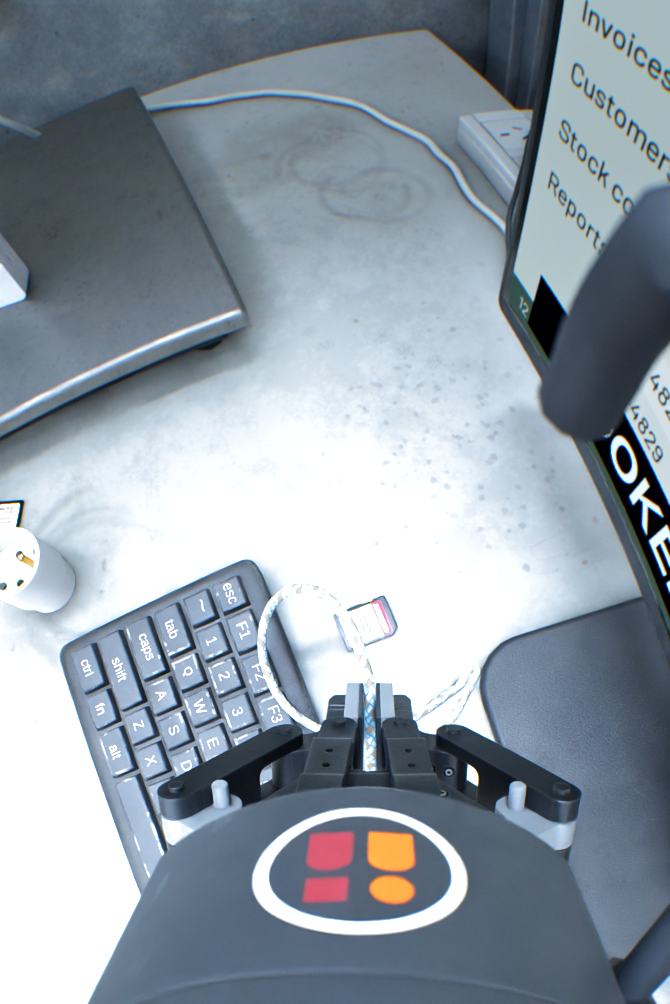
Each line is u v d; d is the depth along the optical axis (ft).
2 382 1.177
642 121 0.318
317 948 0.195
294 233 1.223
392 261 1.194
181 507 1.288
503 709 1.172
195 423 1.277
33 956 1.374
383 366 1.212
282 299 1.236
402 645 1.234
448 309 1.183
